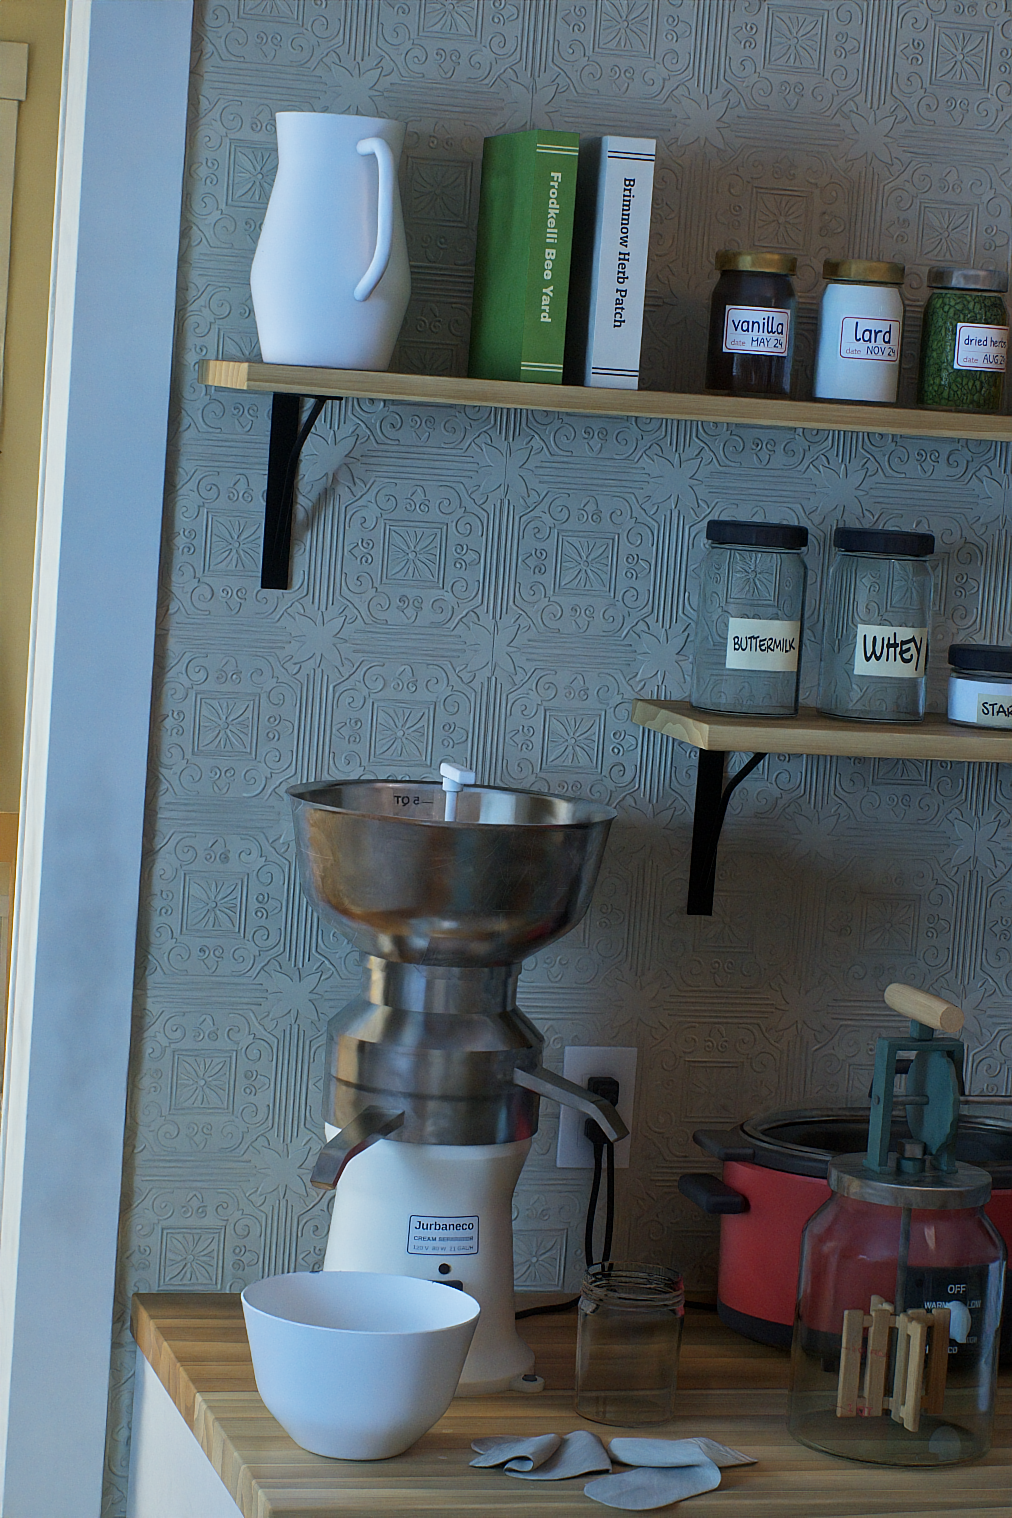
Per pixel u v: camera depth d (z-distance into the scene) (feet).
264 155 10.664
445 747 11.013
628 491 11.068
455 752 11.023
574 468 11.016
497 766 11.062
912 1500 9.459
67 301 10.721
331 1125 10.218
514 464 10.966
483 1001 10.113
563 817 10.535
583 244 10.409
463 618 10.981
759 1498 9.364
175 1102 10.924
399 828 9.817
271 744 10.873
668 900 11.254
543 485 10.997
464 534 10.951
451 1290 9.718
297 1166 11.045
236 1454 9.427
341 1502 9.087
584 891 10.094
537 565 11.021
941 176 11.210
